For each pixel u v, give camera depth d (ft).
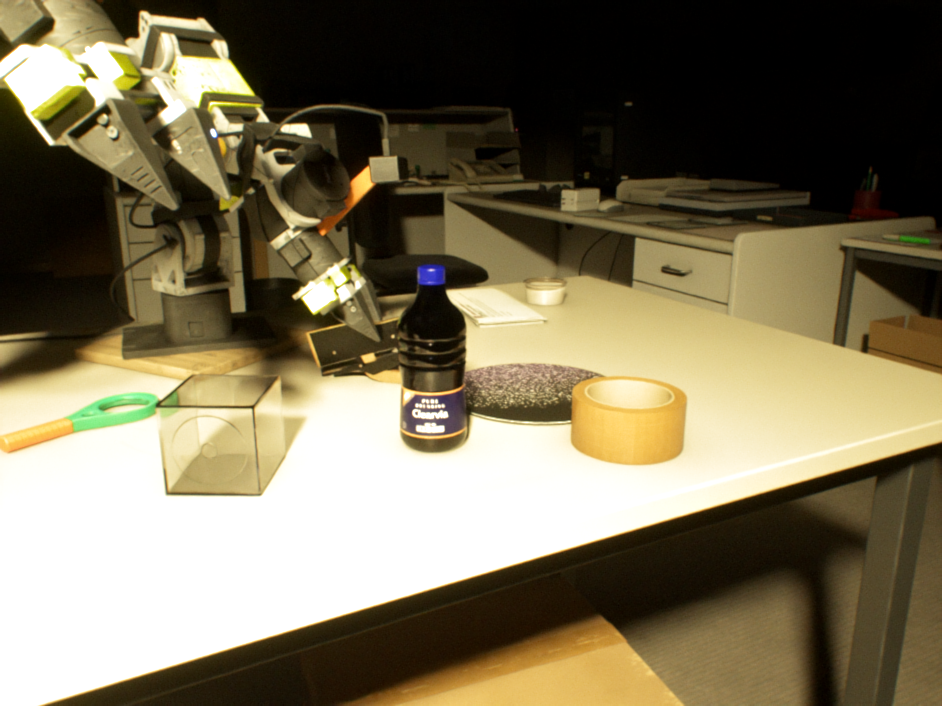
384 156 2.604
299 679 4.974
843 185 23.651
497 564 1.860
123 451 2.337
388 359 2.924
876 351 7.416
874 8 22.670
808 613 5.660
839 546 6.552
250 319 3.574
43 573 1.711
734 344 3.476
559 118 21.704
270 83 19.627
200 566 1.735
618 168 10.678
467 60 21.902
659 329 3.725
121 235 10.081
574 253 12.754
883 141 22.911
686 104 25.857
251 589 1.650
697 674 5.030
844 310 7.498
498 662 3.626
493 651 3.702
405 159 2.898
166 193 1.451
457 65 21.811
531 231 12.845
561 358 3.264
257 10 19.088
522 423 2.544
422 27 21.090
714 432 2.489
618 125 10.516
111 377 3.009
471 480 2.150
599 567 6.221
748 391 2.870
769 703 4.788
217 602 1.606
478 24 21.804
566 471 2.207
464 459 2.284
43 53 1.288
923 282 8.351
